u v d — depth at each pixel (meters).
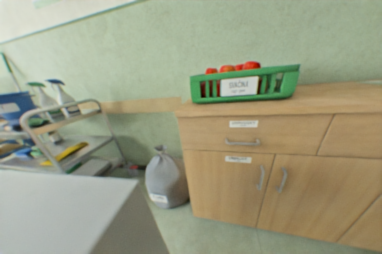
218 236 0.789
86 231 0.121
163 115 1.033
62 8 0.820
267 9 0.608
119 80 0.973
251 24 0.646
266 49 0.680
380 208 0.490
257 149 0.491
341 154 0.427
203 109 0.459
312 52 0.644
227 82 0.470
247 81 0.454
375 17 0.544
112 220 0.131
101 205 0.146
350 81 0.648
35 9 0.863
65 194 0.166
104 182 0.179
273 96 0.457
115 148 1.380
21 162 0.910
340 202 0.520
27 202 0.161
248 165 0.538
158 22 0.735
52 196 0.166
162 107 0.992
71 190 0.172
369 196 0.477
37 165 0.850
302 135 0.426
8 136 0.657
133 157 1.382
